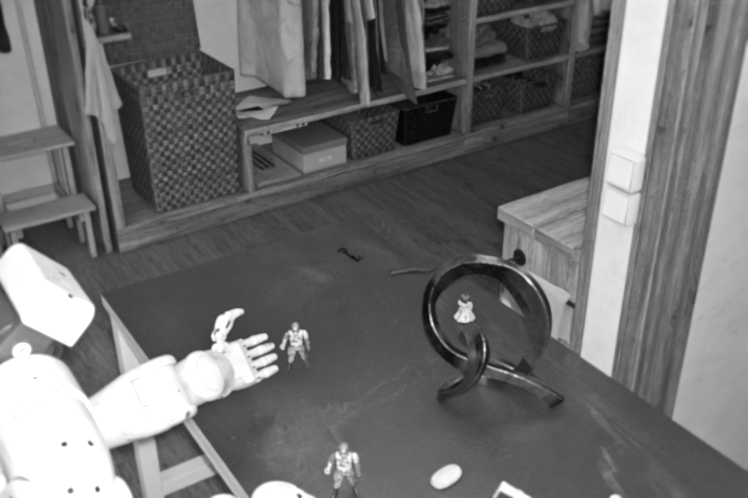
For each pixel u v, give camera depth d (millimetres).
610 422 1586
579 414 1606
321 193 4187
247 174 3925
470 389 1672
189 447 2682
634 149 1653
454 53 4425
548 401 1600
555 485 1452
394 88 4282
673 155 1569
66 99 3576
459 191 4215
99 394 1274
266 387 1685
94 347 3141
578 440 1545
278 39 3839
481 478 1468
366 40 3938
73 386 913
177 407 1278
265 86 4330
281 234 3860
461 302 1853
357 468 1405
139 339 1828
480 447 1533
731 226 1861
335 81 4383
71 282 993
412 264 2081
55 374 914
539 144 4703
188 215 3835
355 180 4268
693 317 1927
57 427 839
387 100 4176
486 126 4636
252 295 1971
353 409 1625
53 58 3569
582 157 4547
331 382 1696
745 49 1539
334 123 4292
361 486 1455
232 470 1491
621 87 1638
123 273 3586
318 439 1556
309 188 4136
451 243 3771
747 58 1652
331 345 1801
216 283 2017
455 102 4459
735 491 1435
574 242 2025
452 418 1600
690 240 1715
